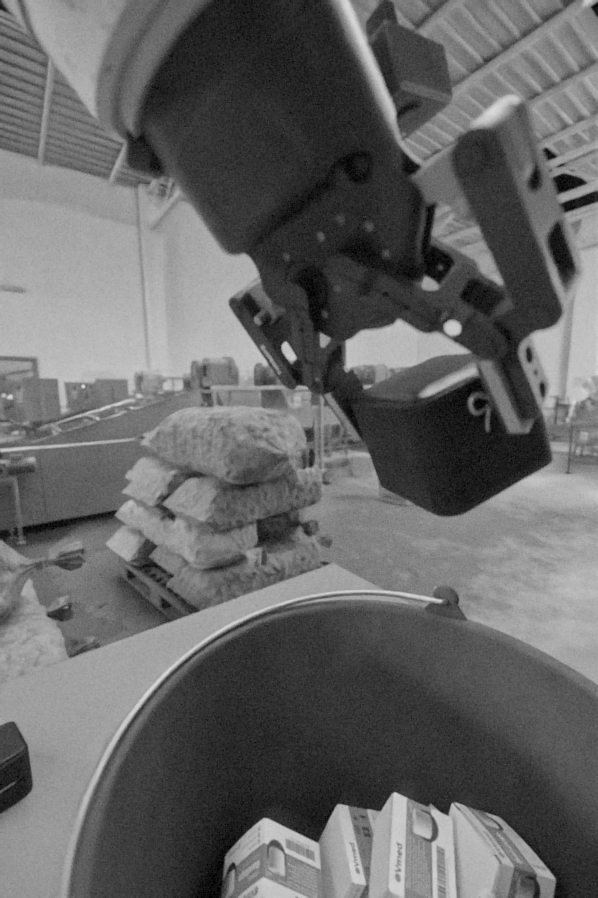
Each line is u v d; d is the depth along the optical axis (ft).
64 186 26.040
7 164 24.180
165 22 0.309
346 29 0.345
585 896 0.778
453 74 19.053
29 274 25.439
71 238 26.597
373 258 0.435
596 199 31.495
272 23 0.315
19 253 25.012
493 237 0.352
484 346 0.429
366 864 0.906
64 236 26.347
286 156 0.355
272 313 0.640
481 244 39.992
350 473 19.947
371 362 45.506
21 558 4.273
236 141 0.354
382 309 0.482
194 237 31.589
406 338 48.790
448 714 1.039
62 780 1.484
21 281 25.231
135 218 28.834
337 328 0.550
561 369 37.541
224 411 6.643
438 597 1.042
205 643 0.915
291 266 0.518
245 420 6.046
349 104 0.351
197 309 32.396
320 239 0.459
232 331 34.509
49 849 1.258
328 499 15.154
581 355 35.719
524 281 0.363
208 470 6.467
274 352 0.673
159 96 0.353
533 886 0.767
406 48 0.488
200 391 16.161
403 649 1.080
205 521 5.787
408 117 0.551
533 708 0.882
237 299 0.628
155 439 7.700
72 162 25.761
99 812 0.560
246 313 0.640
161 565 7.637
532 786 0.889
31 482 11.551
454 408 0.505
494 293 0.449
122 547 8.258
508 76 19.224
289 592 2.858
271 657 1.042
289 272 0.527
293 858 0.863
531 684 0.883
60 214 26.079
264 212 0.386
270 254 0.524
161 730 0.771
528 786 0.897
